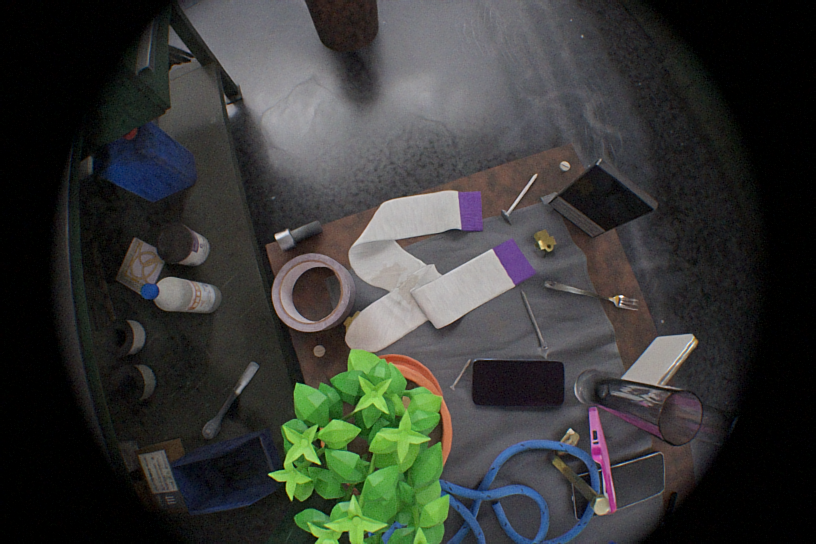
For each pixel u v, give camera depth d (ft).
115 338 2.693
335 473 0.717
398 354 1.451
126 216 3.052
